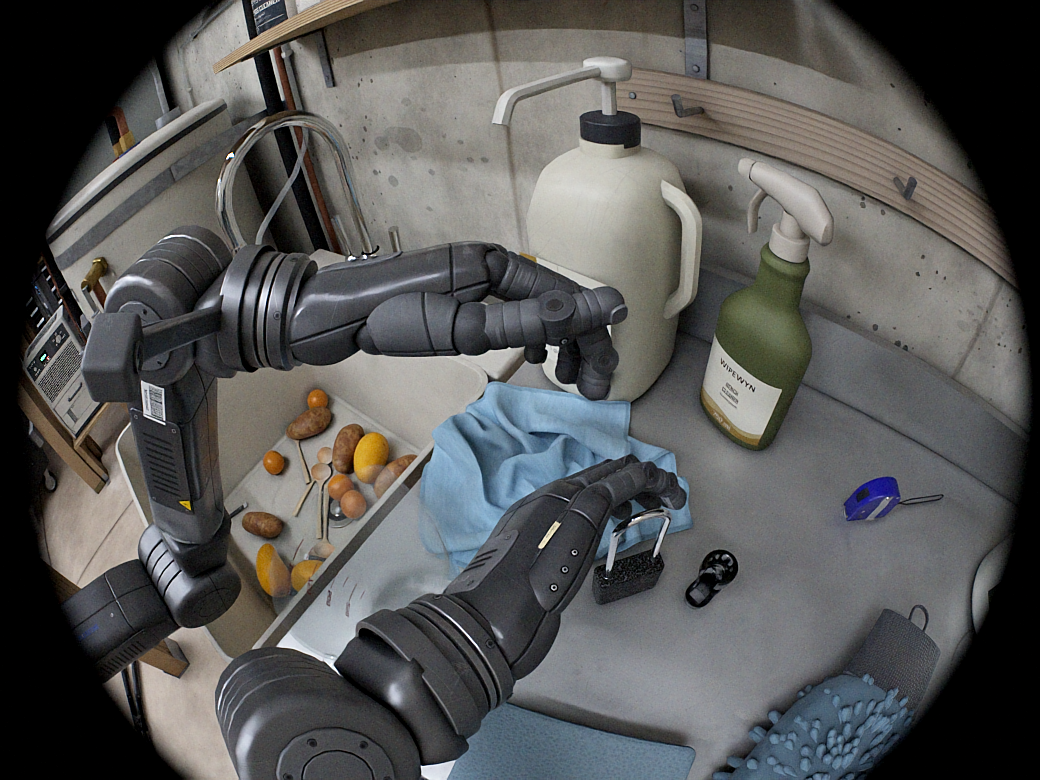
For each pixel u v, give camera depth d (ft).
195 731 2.959
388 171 2.280
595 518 0.675
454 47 1.480
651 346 1.450
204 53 2.234
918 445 1.326
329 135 1.657
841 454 1.372
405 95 1.809
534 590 0.595
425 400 2.458
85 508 4.951
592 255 1.154
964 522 1.068
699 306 1.678
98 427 6.193
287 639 1.156
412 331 0.619
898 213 0.977
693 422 1.538
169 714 3.023
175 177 1.883
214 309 0.564
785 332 1.104
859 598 1.040
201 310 0.543
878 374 1.315
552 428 1.478
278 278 0.614
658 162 1.123
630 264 1.155
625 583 1.079
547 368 1.659
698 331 1.764
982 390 1.046
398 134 2.031
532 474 1.430
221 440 2.698
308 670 0.424
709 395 1.480
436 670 0.464
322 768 0.314
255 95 2.362
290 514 2.753
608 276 1.185
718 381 1.397
